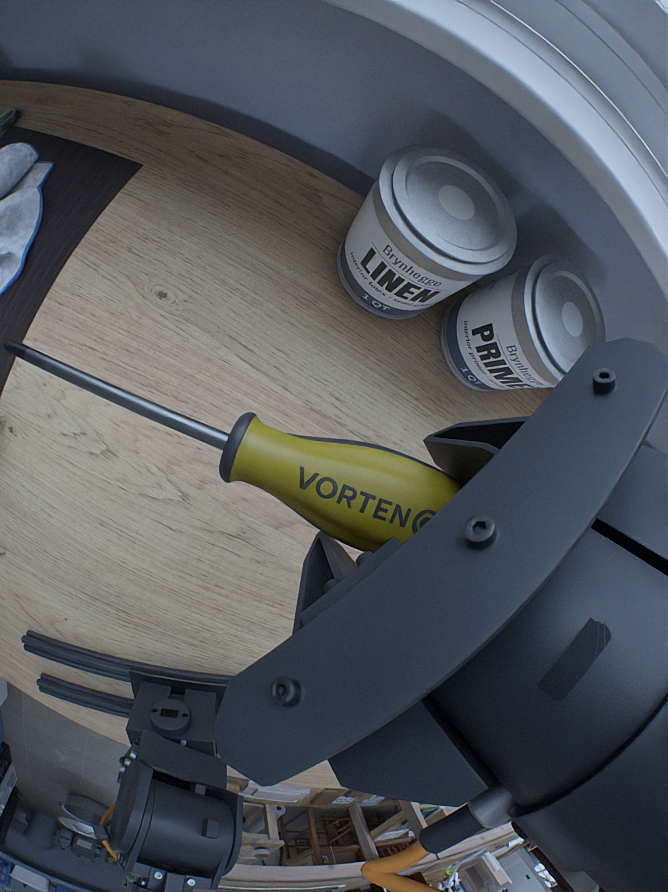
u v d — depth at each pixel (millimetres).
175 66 158
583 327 205
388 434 302
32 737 838
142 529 250
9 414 200
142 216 216
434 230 165
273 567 286
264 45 133
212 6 86
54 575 225
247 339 259
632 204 106
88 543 236
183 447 255
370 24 100
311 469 97
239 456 94
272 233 252
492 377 267
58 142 162
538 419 52
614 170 98
